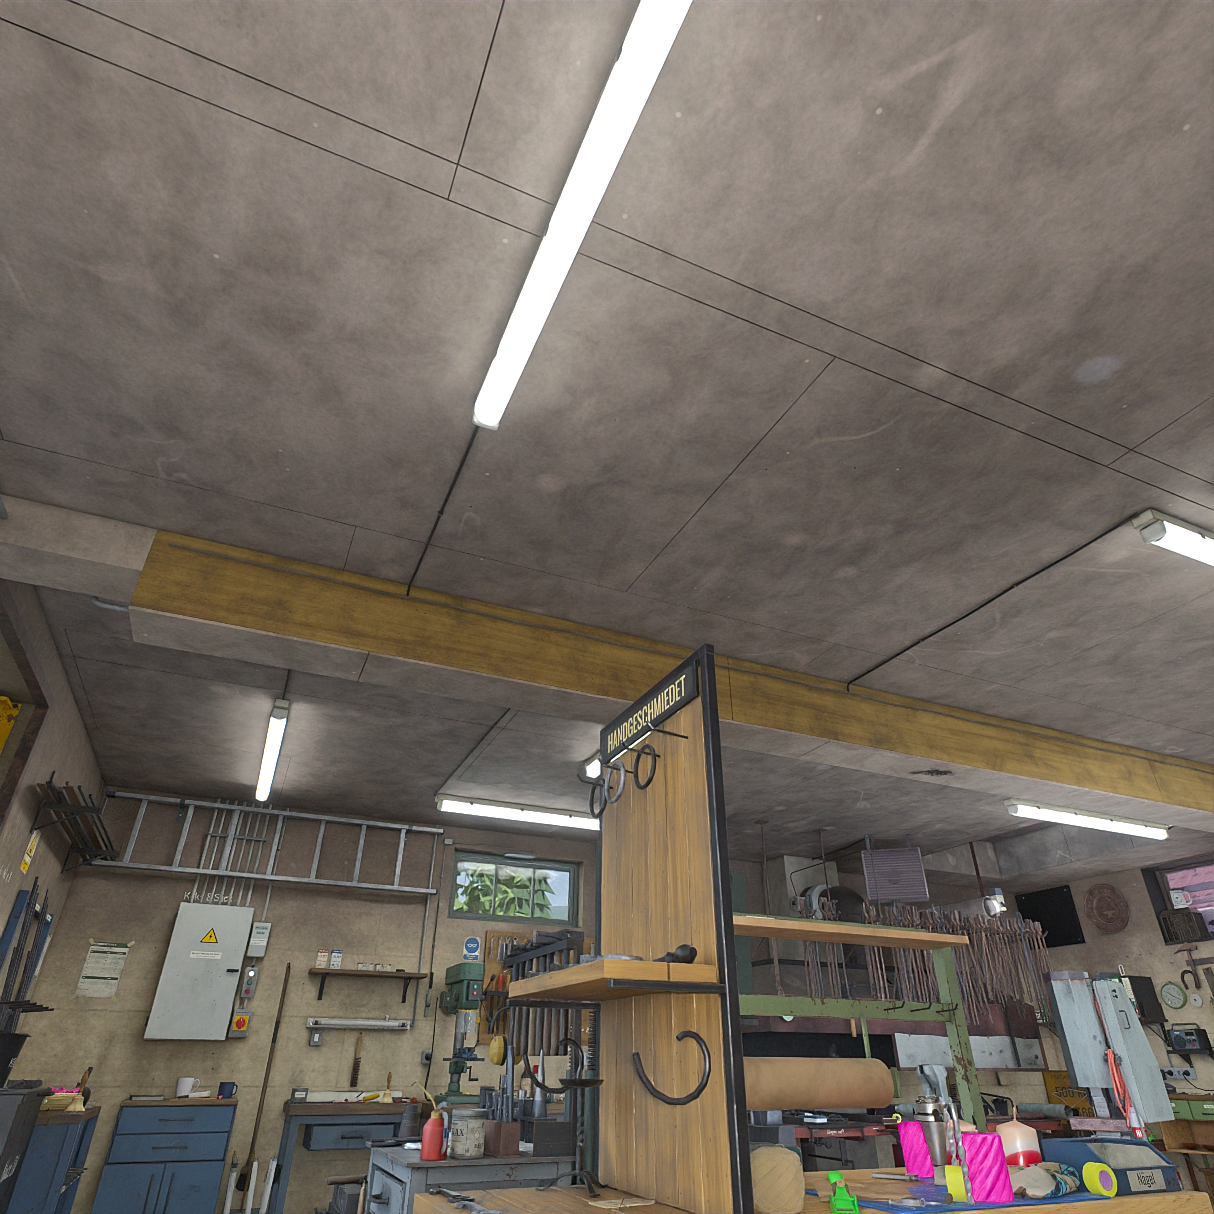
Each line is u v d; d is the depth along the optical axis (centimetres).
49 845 402.5
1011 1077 684.9
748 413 212.5
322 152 152.4
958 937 185.5
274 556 273.7
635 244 169.0
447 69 139.5
